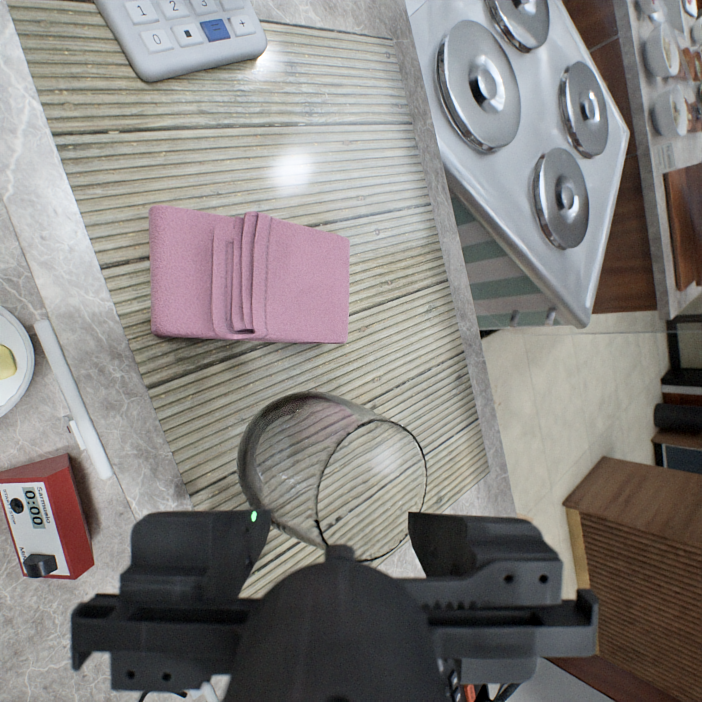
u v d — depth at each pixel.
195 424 0.270
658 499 2.559
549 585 0.132
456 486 0.427
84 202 0.231
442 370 0.412
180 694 0.343
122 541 0.370
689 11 1.623
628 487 2.747
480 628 0.125
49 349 0.247
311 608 0.098
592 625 0.126
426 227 0.397
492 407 0.466
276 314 0.266
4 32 0.207
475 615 0.134
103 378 0.240
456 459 0.426
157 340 0.255
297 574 0.117
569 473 2.850
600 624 2.888
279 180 0.304
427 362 0.399
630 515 2.499
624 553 2.551
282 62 0.304
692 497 2.489
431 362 0.402
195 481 0.270
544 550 0.138
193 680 0.129
